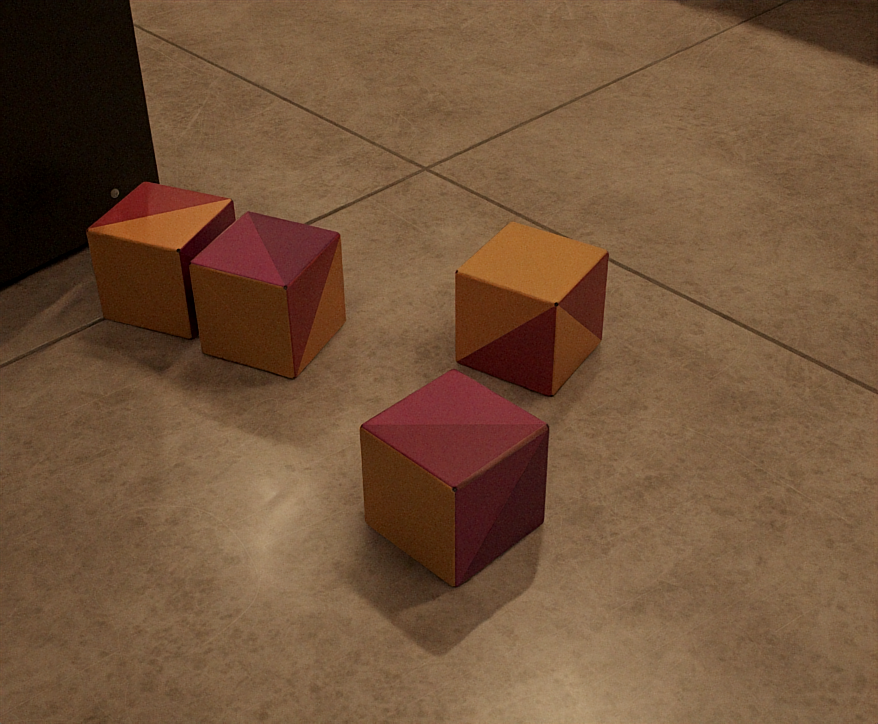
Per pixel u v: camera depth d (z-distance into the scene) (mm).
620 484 614
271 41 1052
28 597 561
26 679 525
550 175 861
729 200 830
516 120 928
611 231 802
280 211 828
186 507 606
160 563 577
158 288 700
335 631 543
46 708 513
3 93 704
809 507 599
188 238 687
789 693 513
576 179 856
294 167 876
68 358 703
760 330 714
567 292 640
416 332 718
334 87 978
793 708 507
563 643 536
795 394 667
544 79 984
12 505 609
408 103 954
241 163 882
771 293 743
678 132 909
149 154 800
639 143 896
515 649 534
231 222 725
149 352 706
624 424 650
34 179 742
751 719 503
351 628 544
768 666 524
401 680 522
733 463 625
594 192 842
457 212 824
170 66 1015
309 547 583
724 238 793
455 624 545
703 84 972
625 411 658
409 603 555
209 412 663
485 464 537
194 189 854
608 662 527
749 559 573
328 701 514
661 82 976
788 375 680
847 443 635
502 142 901
